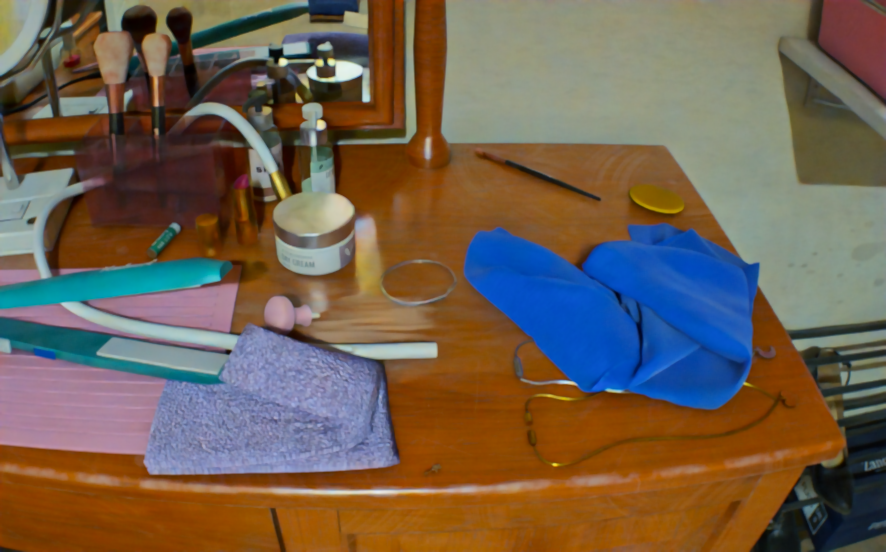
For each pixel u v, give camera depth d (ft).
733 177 2.687
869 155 2.614
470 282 1.816
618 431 1.411
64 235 2.055
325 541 1.471
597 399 1.492
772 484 1.428
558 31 2.363
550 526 1.500
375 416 1.445
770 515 1.514
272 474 1.341
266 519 1.422
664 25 2.337
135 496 1.331
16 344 1.551
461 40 2.386
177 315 1.726
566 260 1.784
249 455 1.309
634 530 1.518
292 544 1.481
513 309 1.719
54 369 1.555
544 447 1.388
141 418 1.437
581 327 1.597
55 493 1.404
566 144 2.509
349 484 1.323
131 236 2.046
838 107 2.275
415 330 1.700
